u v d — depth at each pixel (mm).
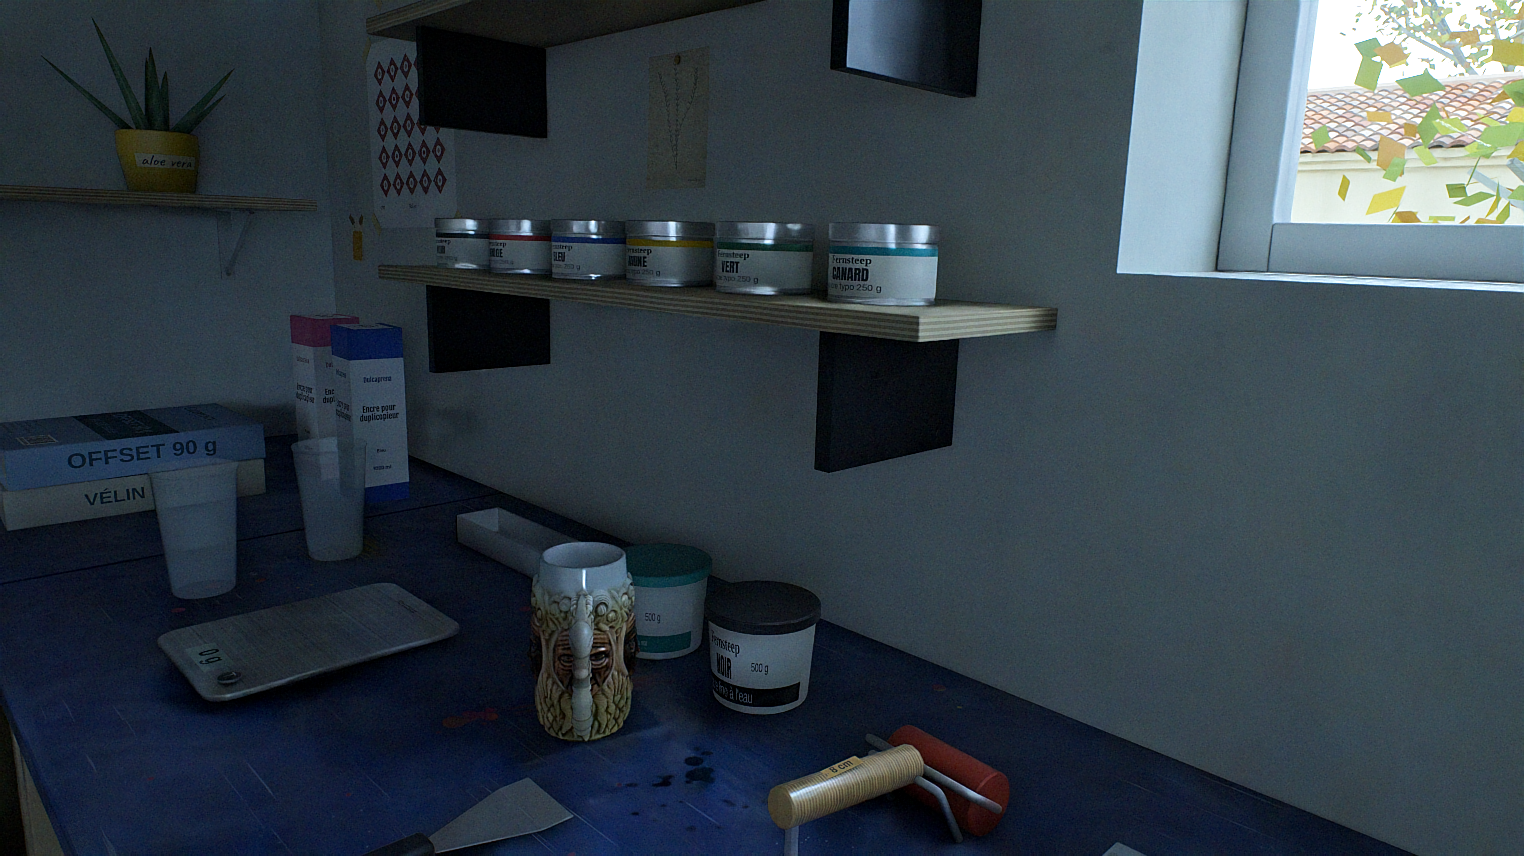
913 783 649
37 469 1201
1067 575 794
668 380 1138
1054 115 755
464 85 1165
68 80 1414
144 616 950
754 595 823
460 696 806
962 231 827
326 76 1737
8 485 1182
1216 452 697
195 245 1646
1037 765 726
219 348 1698
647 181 1116
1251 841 640
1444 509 602
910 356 792
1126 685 768
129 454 1270
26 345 1503
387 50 1552
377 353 1333
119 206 1560
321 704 786
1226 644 708
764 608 794
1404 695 629
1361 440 630
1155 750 757
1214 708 720
